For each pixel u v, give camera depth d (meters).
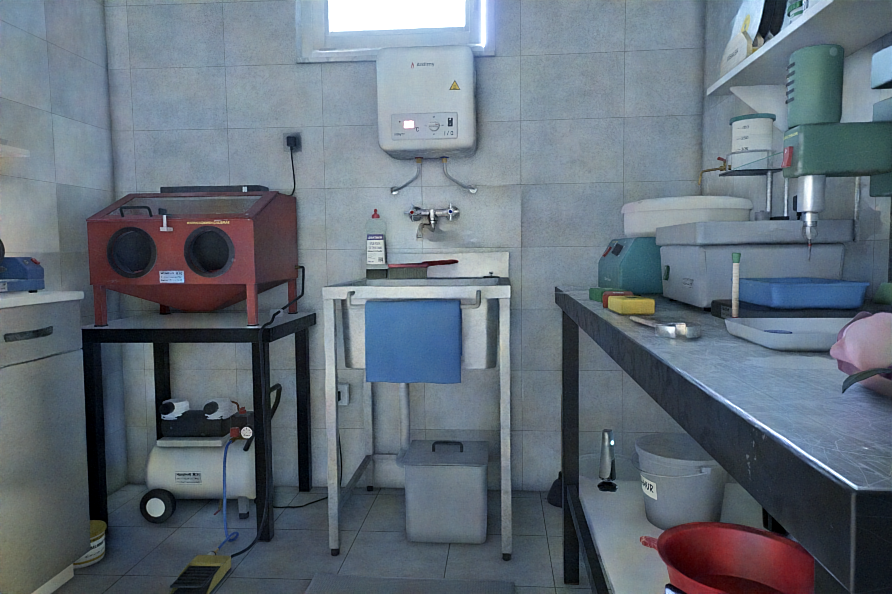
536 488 2.578
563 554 1.867
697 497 1.491
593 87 2.456
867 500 0.289
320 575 1.902
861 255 1.368
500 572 1.935
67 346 1.844
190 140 2.605
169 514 2.316
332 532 2.045
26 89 2.172
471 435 2.587
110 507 2.481
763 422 0.398
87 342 2.145
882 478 0.302
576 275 2.508
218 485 2.310
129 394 2.700
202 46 2.575
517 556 2.034
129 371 2.693
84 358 2.169
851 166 0.876
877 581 0.291
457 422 2.588
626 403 2.525
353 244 2.576
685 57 2.420
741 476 0.421
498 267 2.517
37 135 2.218
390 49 2.230
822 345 0.654
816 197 0.893
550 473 2.569
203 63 2.579
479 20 2.530
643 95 2.442
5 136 2.079
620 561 1.392
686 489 1.491
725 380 0.523
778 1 1.538
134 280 2.156
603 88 2.453
